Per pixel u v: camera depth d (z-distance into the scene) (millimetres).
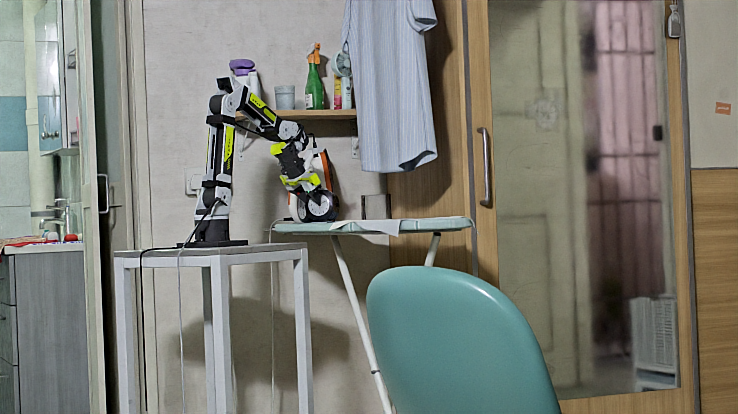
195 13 4356
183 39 4339
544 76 4156
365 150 4164
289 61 4474
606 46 4243
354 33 4259
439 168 4189
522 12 4132
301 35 4492
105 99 4495
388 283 1552
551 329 4146
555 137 4166
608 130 4239
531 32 4142
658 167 4306
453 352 1488
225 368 3413
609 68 4245
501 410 1470
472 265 4049
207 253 3430
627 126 4266
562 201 4171
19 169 6090
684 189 4344
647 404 4273
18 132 6092
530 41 4140
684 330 4332
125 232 4324
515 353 1437
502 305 1437
